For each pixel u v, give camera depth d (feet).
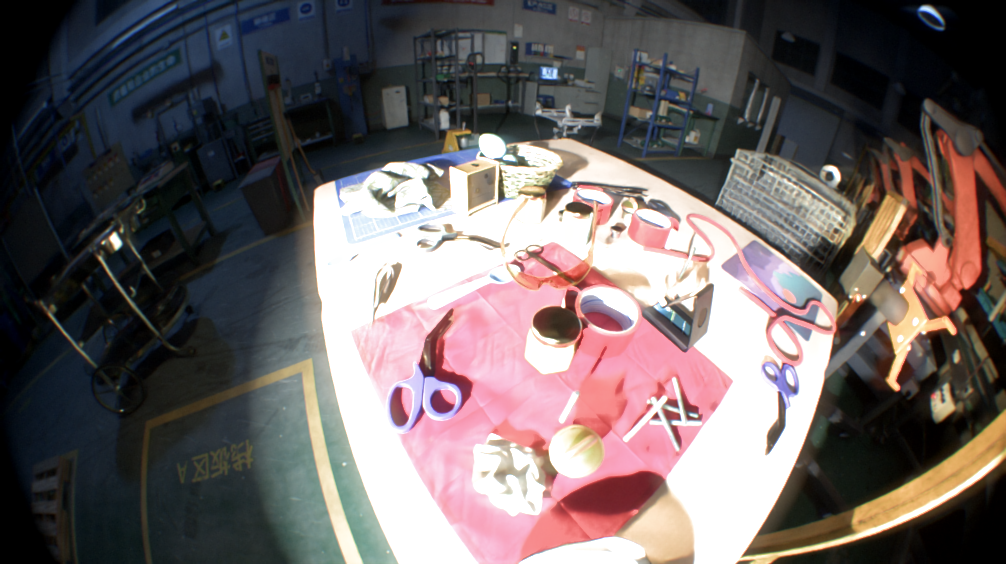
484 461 0.827
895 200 2.065
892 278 2.320
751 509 0.664
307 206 7.015
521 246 1.762
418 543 0.663
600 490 0.801
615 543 0.579
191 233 5.678
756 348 1.221
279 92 5.367
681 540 0.643
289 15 7.926
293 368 3.729
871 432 2.440
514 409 1.020
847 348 1.939
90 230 2.393
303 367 3.765
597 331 1.091
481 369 1.139
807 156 26.202
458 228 1.893
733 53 10.079
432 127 12.898
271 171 5.744
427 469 0.842
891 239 4.496
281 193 6.603
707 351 1.217
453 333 1.264
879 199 7.059
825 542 0.532
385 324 1.282
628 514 0.733
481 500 0.779
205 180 10.046
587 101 19.049
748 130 15.161
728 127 13.619
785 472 0.733
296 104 10.731
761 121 15.404
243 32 7.031
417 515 0.730
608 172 2.867
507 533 0.704
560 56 16.597
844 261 6.618
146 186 3.658
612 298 1.291
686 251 1.837
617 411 1.013
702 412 0.986
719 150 14.739
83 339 1.373
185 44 5.081
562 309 1.085
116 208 3.159
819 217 4.058
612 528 0.704
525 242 1.795
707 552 0.590
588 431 0.836
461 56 14.570
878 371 2.847
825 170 18.778
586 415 1.003
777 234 4.843
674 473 0.823
